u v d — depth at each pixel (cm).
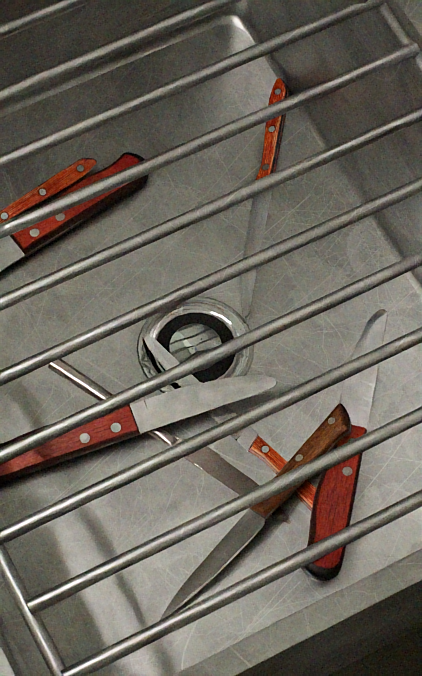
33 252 148.8
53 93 156.1
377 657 161.8
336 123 150.4
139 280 148.3
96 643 134.9
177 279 148.3
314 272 148.7
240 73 157.2
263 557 138.0
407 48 125.3
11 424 142.6
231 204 120.2
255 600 136.5
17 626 135.4
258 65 157.6
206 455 141.0
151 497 140.0
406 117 122.9
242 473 140.4
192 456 141.0
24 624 135.5
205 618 135.8
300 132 154.6
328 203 151.6
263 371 144.8
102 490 111.0
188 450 112.2
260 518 137.4
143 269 148.7
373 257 149.4
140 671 134.0
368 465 141.3
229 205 120.1
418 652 162.0
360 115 144.9
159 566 137.6
